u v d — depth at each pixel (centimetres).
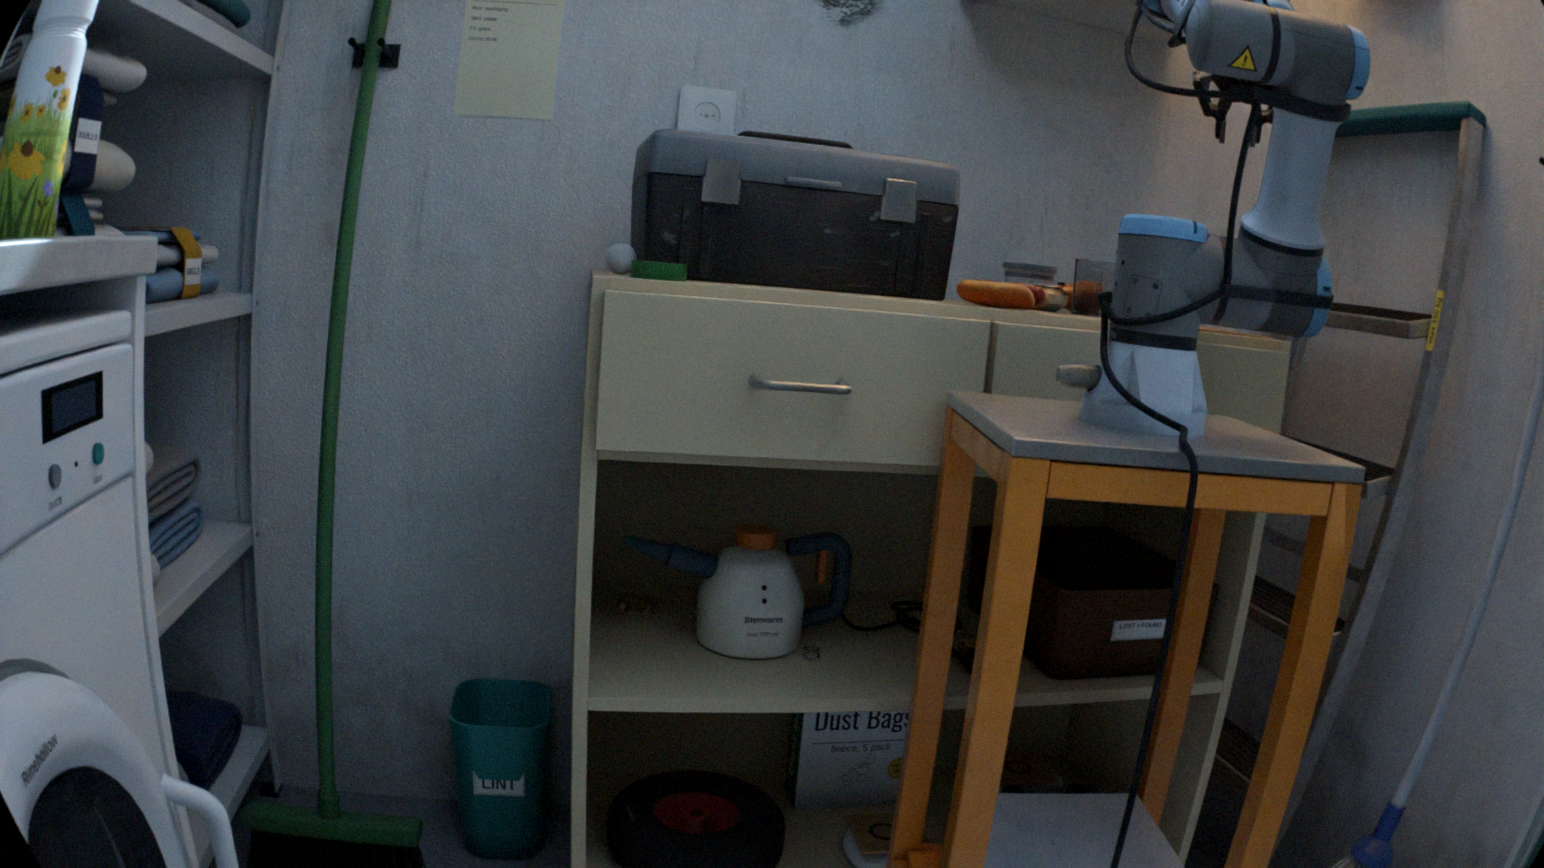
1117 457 81.8
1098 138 158.7
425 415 145.3
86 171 81.2
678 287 107.9
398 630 149.6
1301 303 89.2
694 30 143.6
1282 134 84.5
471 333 144.7
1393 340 145.0
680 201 117.5
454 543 149.2
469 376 145.7
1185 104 160.8
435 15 135.6
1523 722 106.7
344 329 130.1
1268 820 87.8
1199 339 121.4
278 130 133.7
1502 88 114.3
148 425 136.3
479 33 137.4
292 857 123.8
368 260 139.9
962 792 86.3
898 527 162.0
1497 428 120.6
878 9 148.3
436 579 149.6
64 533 53.1
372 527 146.3
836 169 121.4
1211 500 82.7
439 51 136.7
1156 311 91.5
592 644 129.5
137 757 54.4
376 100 136.1
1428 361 123.1
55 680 46.0
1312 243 86.9
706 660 128.1
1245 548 129.5
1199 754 134.7
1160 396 91.1
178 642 142.4
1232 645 130.5
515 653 153.9
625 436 107.5
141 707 65.1
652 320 106.0
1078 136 158.0
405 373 143.7
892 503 161.1
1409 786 107.4
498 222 142.8
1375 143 147.8
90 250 53.1
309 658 147.4
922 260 125.8
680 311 106.5
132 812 54.2
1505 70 112.6
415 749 153.2
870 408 112.3
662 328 106.4
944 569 112.1
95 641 57.4
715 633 129.7
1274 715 88.2
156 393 135.9
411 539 147.8
